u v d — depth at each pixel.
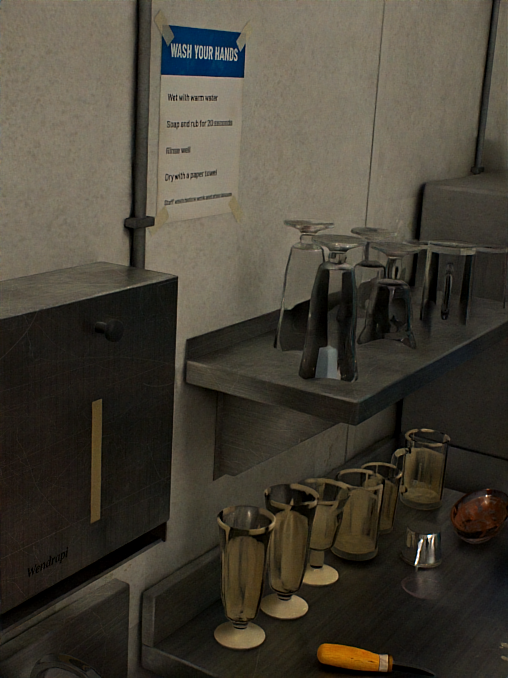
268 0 1.426
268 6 1.429
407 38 1.835
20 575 1.022
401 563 1.722
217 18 1.331
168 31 1.247
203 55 1.318
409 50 1.852
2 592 1.004
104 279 1.116
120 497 1.143
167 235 1.327
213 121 1.365
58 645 1.237
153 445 1.179
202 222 1.390
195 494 1.507
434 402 2.049
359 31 1.674
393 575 1.679
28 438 0.994
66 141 1.133
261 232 1.528
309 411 1.321
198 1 1.290
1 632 1.026
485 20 2.144
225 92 1.376
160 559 1.459
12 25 1.034
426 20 1.890
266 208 1.527
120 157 1.217
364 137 1.763
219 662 1.408
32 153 1.092
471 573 1.701
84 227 1.185
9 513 0.991
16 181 1.079
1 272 1.086
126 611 1.349
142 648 1.444
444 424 2.047
